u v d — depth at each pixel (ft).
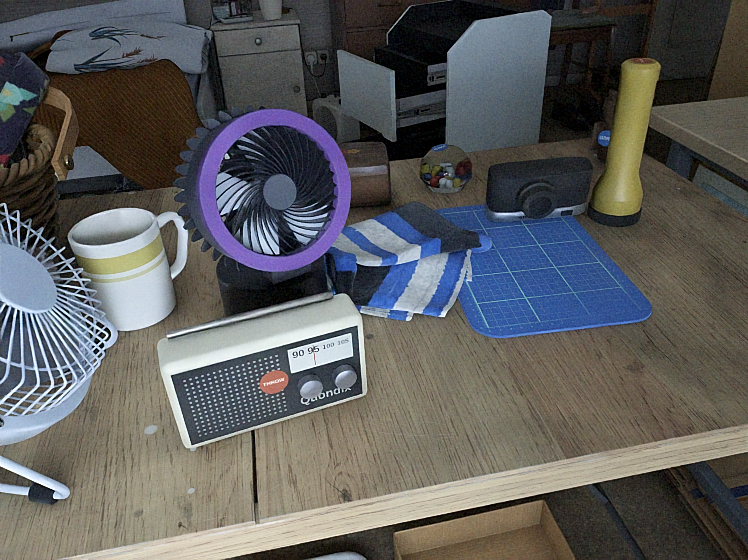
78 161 8.172
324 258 1.937
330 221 1.761
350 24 9.528
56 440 1.578
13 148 2.111
